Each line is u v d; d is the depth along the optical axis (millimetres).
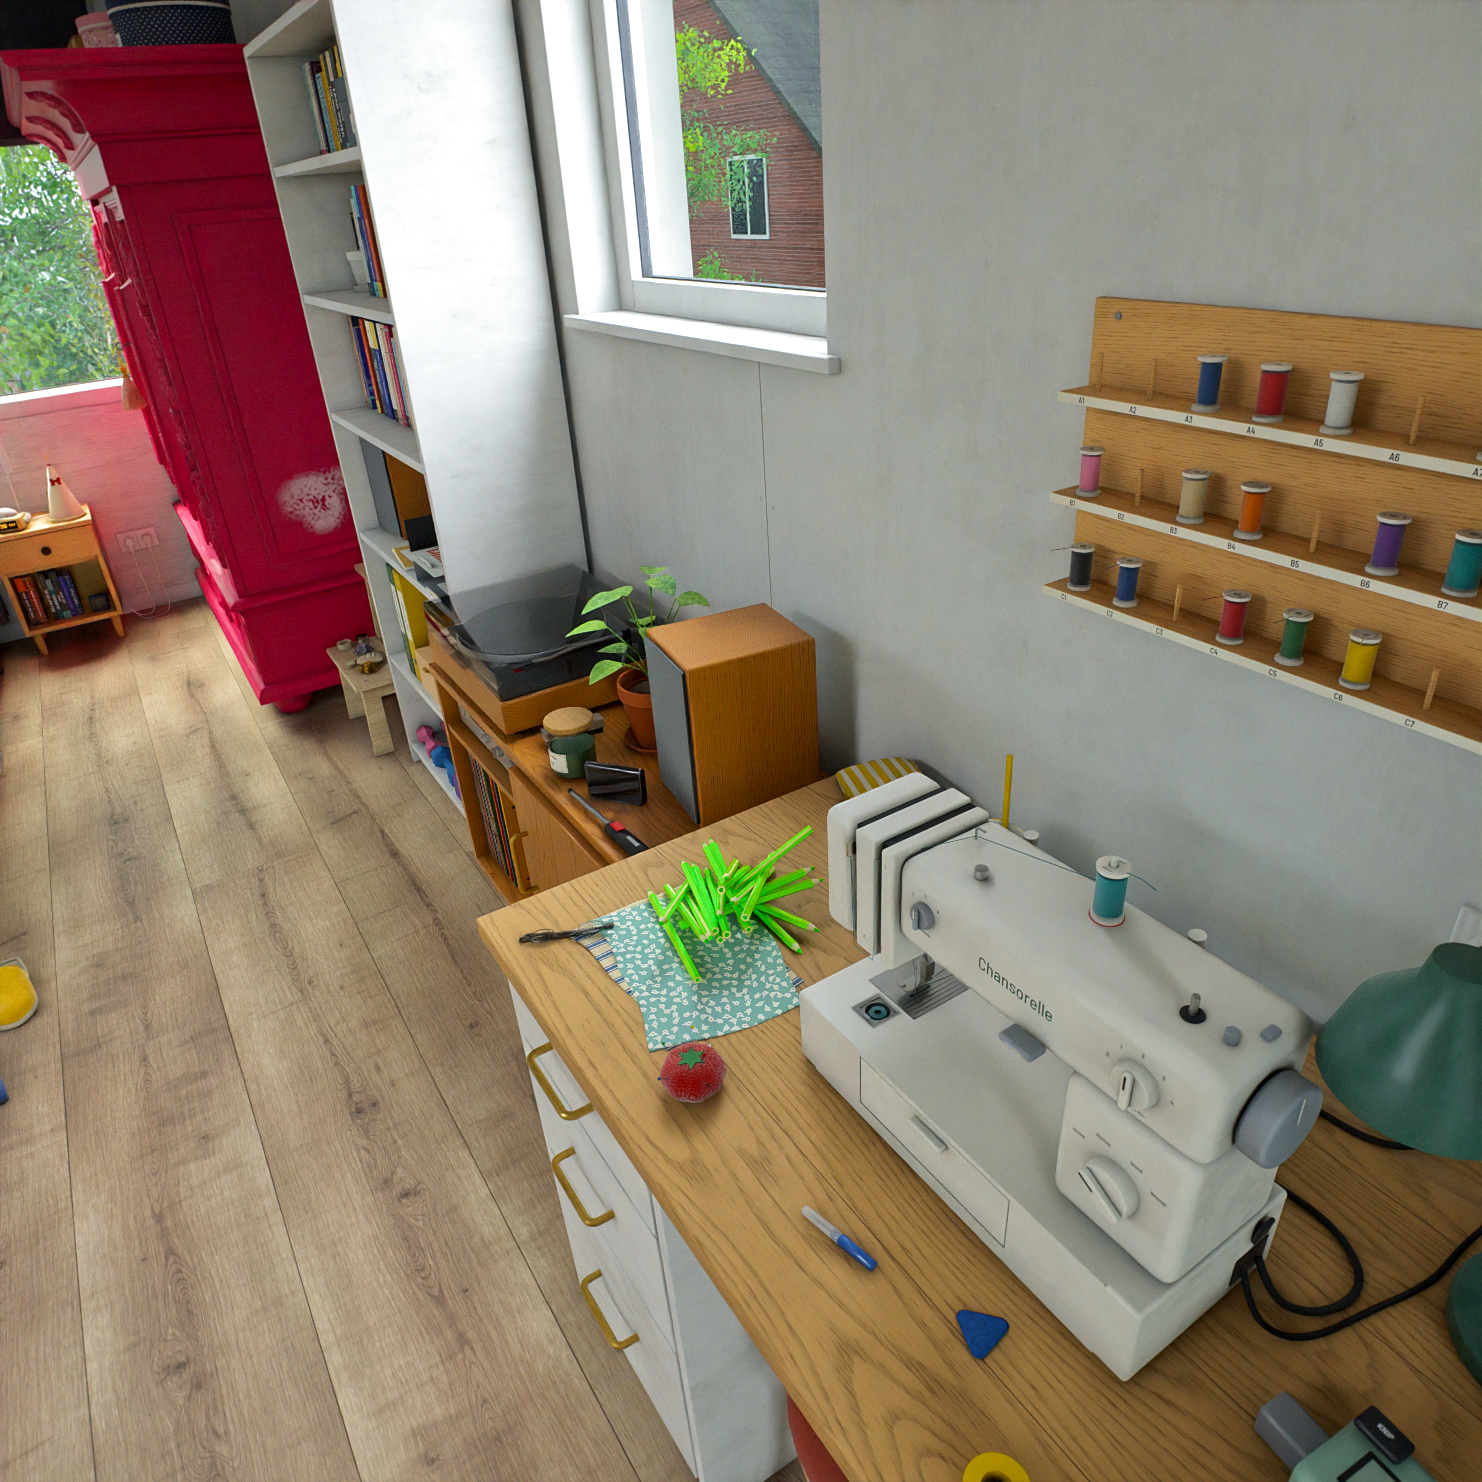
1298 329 835
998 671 1294
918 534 1341
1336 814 957
